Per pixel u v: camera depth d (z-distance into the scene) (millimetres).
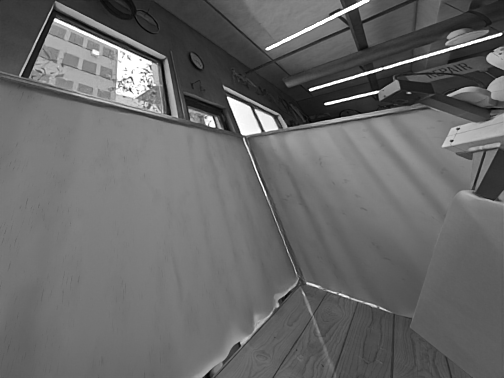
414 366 493
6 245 380
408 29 3304
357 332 602
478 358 238
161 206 642
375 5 2835
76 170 532
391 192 776
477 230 276
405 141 783
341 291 805
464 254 274
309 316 673
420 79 2781
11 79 523
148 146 745
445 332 255
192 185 785
